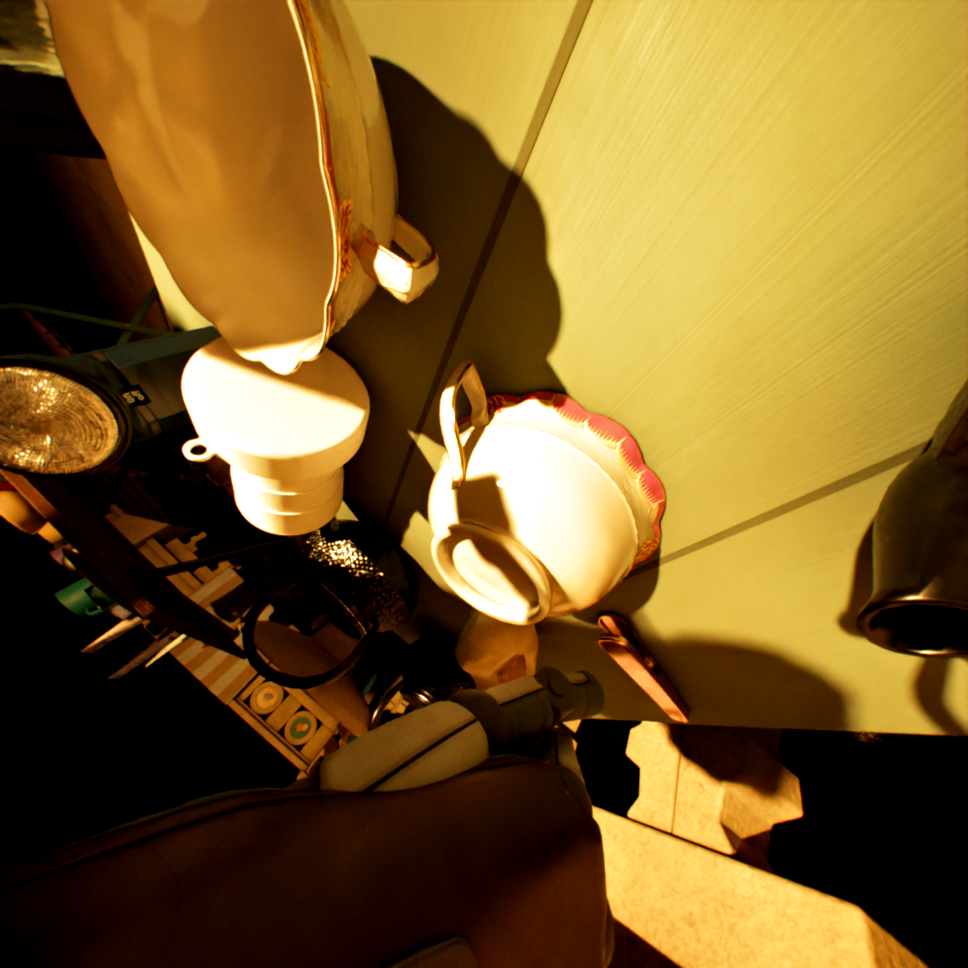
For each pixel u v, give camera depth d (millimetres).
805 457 81
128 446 177
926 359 60
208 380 115
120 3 66
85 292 1800
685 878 182
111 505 1737
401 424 162
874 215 53
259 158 98
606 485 97
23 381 138
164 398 185
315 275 114
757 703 146
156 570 588
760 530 99
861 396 68
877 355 63
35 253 1891
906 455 70
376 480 209
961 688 92
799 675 123
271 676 195
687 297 75
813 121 51
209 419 110
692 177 62
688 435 94
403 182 92
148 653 692
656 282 76
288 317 114
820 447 78
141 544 1720
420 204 94
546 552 96
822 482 82
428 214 94
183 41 75
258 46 77
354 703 634
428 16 67
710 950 152
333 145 54
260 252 112
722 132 57
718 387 83
